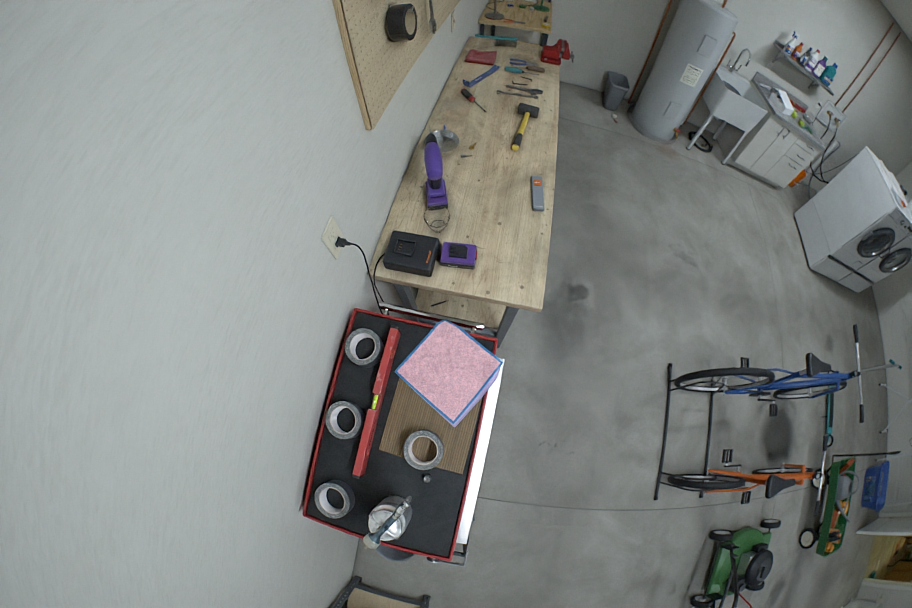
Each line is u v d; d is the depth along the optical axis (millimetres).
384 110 879
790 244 2325
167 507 293
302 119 552
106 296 221
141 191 251
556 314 2013
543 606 1304
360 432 845
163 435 315
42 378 122
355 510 767
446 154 1303
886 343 1788
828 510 1070
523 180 1281
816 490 1375
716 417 1733
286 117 501
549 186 1273
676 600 1223
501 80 1568
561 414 1779
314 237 725
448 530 756
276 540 630
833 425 1587
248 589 461
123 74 164
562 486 1615
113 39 127
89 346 196
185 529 321
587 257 2172
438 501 789
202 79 285
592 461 1668
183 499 335
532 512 1558
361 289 1101
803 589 951
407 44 878
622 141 2659
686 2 1503
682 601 1211
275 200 545
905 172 1345
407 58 918
